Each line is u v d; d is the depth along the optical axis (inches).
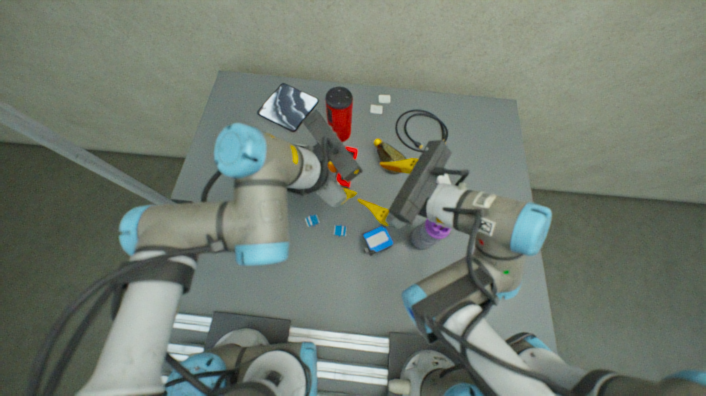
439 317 12.92
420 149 32.19
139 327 9.40
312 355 16.48
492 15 28.59
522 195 30.23
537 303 25.99
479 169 31.35
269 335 23.19
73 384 48.99
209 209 11.78
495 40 31.16
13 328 52.12
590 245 60.80
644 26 28.28
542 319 25.47
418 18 29.58
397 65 35.59
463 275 13.92
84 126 56.97
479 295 13.65
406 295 13.99
